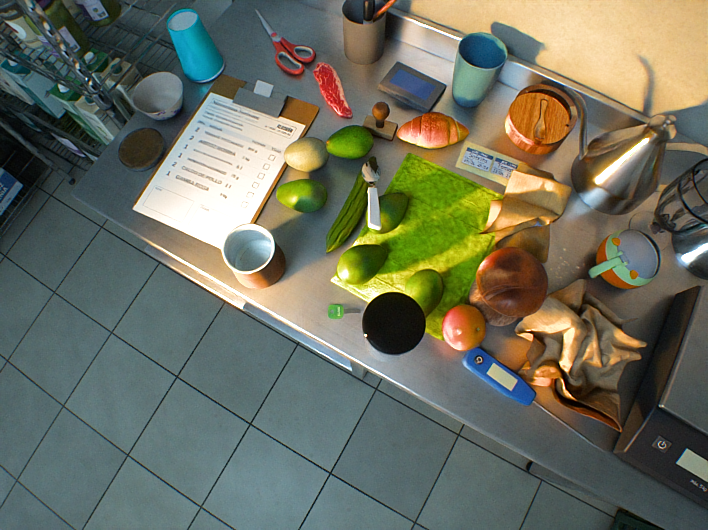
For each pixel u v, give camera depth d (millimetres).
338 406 1478
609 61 655
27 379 1528
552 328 584
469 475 1396
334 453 1430
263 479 1409
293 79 809
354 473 1409
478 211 708
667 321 631
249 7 875
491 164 739
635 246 594
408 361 640
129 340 1567
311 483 1402
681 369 550
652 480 573
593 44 645
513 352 639
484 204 712
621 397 612
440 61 814
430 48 810
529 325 610
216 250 703
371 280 676
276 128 770
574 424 603
